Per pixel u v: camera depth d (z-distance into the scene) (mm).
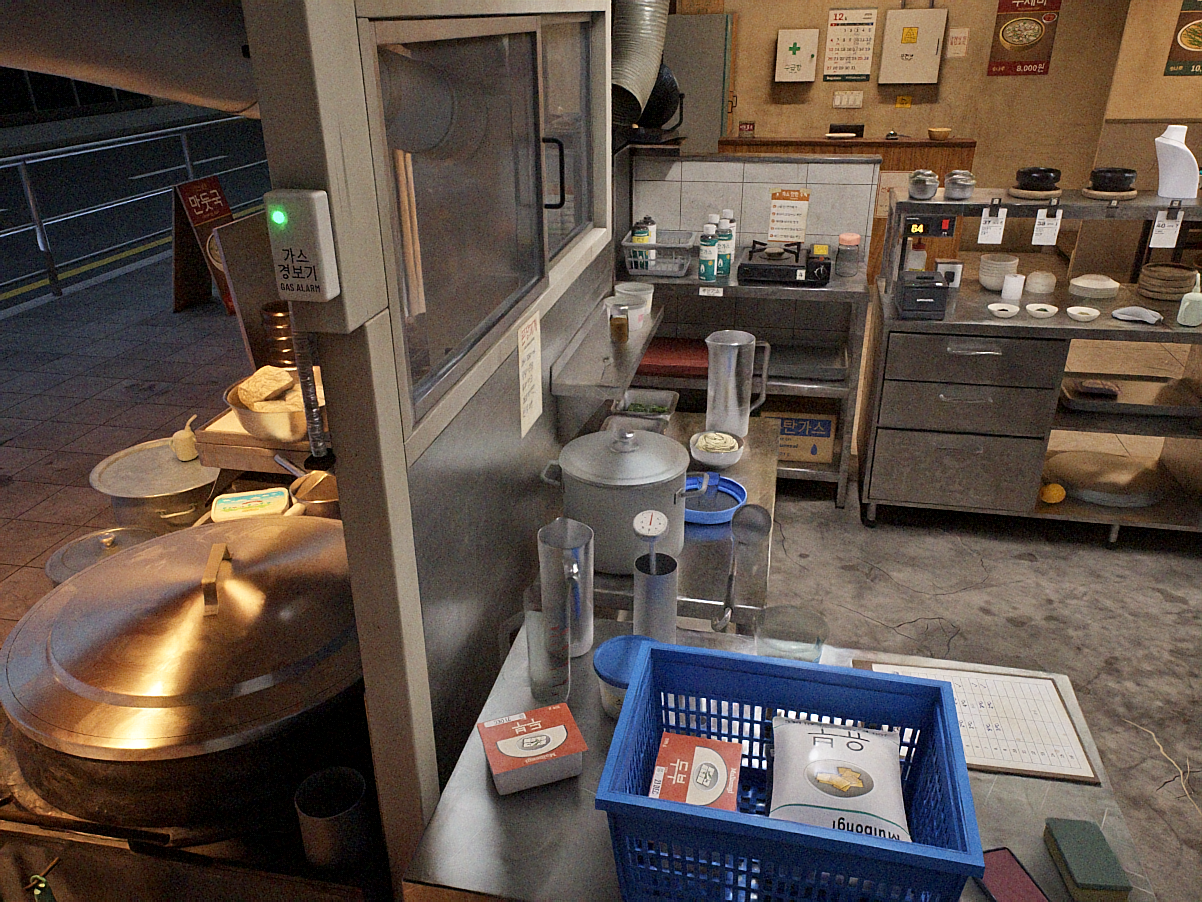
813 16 7270
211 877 1457
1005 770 1332
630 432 1812
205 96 1230
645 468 1762
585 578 1514
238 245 2665
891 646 2993
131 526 3122
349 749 1600
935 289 3226
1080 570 3387
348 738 1594
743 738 1300
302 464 2540
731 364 2294
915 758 1250
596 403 1982
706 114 6852
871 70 7342
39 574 3439
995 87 7221
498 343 1566
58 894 1553
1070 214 3287
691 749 1223
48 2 985
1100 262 6710
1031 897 1138
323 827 1389
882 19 7185
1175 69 6149
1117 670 2883
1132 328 3153
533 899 1151
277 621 1650
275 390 2508
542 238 1817
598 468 1766
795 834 999
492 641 1668
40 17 985
